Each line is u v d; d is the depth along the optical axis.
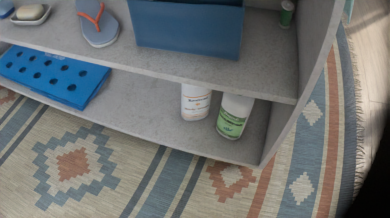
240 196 0.504
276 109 0.484
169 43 0.529
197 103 0.621
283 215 0.374
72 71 1.004
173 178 0.658
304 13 0.350
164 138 0.676
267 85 0.369
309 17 0.312
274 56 0.403
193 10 0.441
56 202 0.737
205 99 0.609
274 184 0.466
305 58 0.313
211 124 0.639
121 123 0.776
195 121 0.672
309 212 0.321
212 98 0.701
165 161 0.714
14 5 0.975
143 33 0.556
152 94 0.813
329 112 0.491
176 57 0.522
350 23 0.635
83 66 1.004
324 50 0.229
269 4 0.490
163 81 0.834
